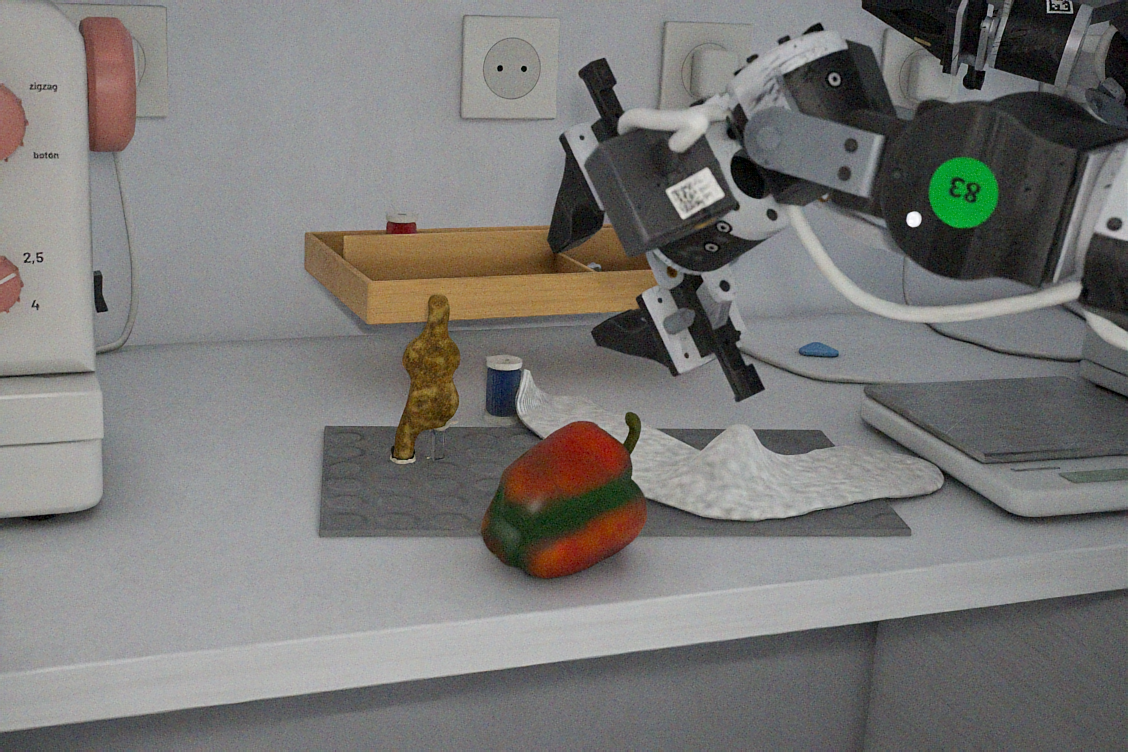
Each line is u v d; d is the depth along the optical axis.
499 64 1.280
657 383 1.200
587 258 1.202
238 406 1.091
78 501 0.864
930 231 0.582
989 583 0.892
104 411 1.064
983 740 1.411
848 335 1.378
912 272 1.495
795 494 0.945
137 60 1.156
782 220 0.684
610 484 0.827
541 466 0.818
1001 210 0.566
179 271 1.242
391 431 1.042
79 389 0.851
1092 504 0.954
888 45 1.407
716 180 0.587
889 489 0.967
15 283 0.830
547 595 0.810
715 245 0.690
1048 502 0.943
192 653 0.728
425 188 1.296
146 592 0.788
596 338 0.800
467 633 0.778
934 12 1.054
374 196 1.282
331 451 0.997
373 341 1.276
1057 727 1.313
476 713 1.456
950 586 0.883
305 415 1.079
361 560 0.841
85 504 0.868
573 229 0.784
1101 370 1.239
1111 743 1.250
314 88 1.240
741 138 0.664
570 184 0.769
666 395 1.170
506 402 1.076
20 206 0.834
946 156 0.573
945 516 0.952
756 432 1.081
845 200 0.601
